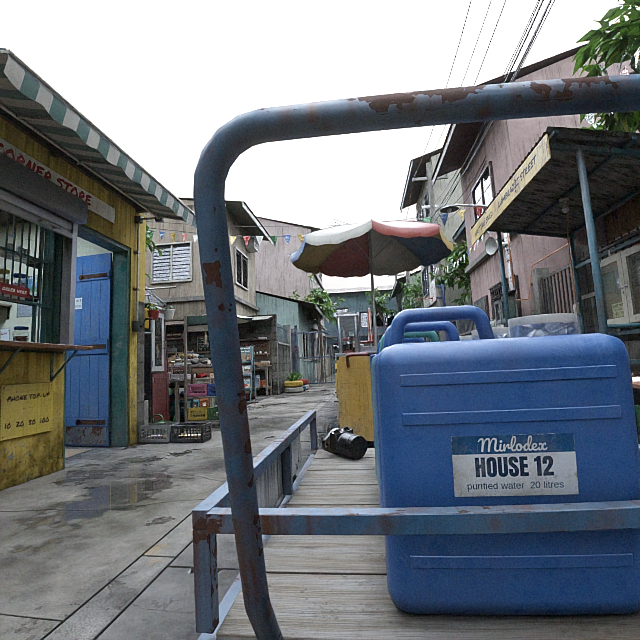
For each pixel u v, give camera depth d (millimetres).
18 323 4310
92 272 4123
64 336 3118
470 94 277
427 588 488
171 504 2155
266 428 4806
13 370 2627
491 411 498
